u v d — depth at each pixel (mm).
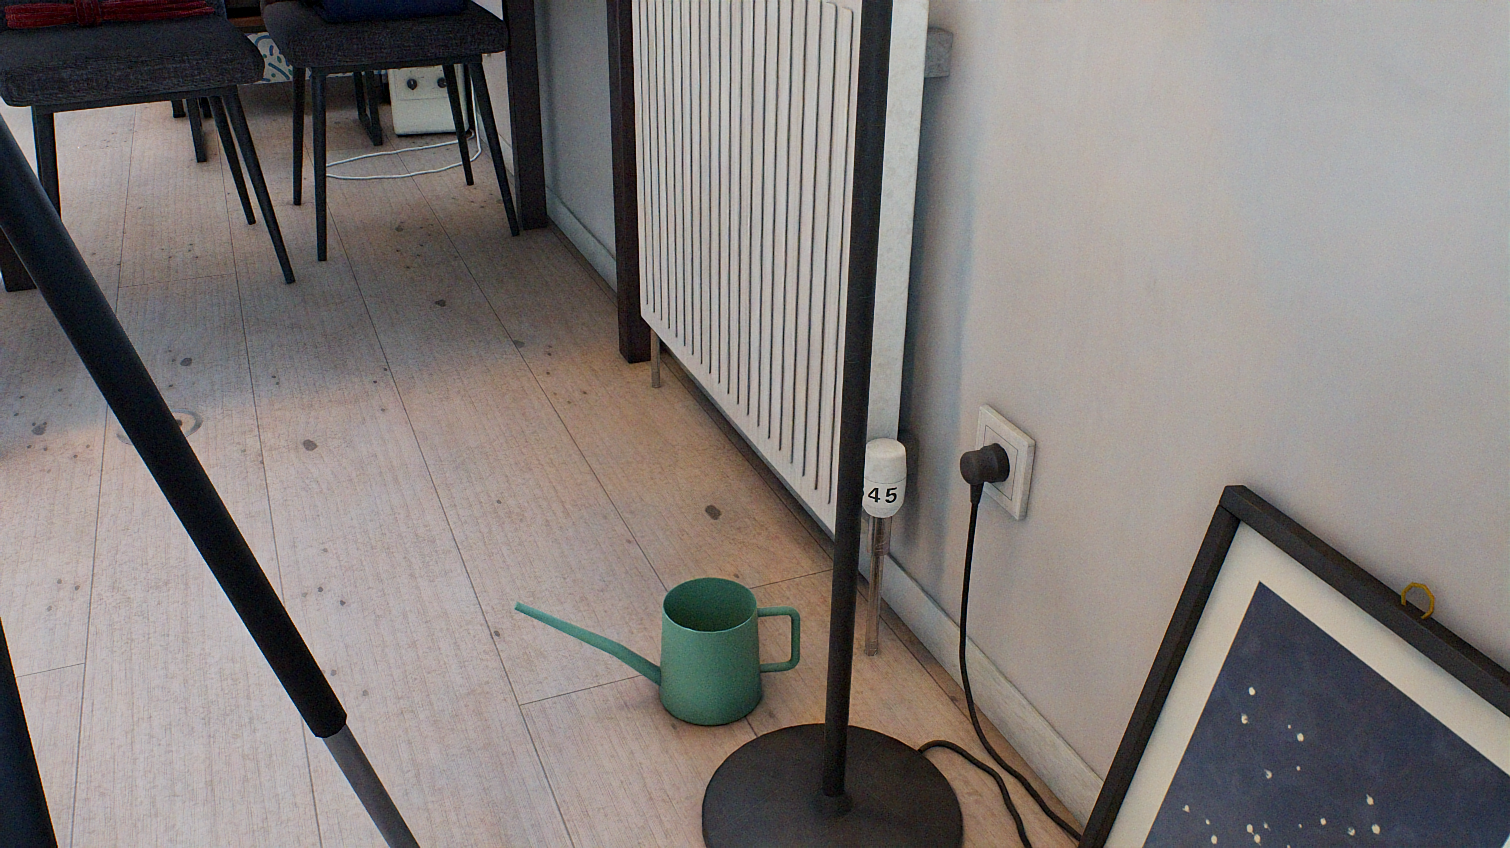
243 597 692
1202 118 900
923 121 1263
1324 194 809
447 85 2880
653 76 1686
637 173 1841
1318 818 852
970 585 1335
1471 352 728
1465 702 756
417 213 2852
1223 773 929
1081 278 1066
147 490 1735
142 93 2164
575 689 1371
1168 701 981
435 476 1783
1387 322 780
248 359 2130
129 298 2371
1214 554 925
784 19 1274
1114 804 1023
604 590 1539
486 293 2415
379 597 1518
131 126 3540
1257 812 899
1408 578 798
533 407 1982
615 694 1364
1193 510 982
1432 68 719
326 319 2290
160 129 3511
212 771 1247
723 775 1231
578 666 1406
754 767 1240
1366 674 819
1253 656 905
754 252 1457
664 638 1308
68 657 1403
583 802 1219
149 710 1326
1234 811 919
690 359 1758
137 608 1489
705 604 1373
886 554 1502
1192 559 993
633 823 1195
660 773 1256
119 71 2123
